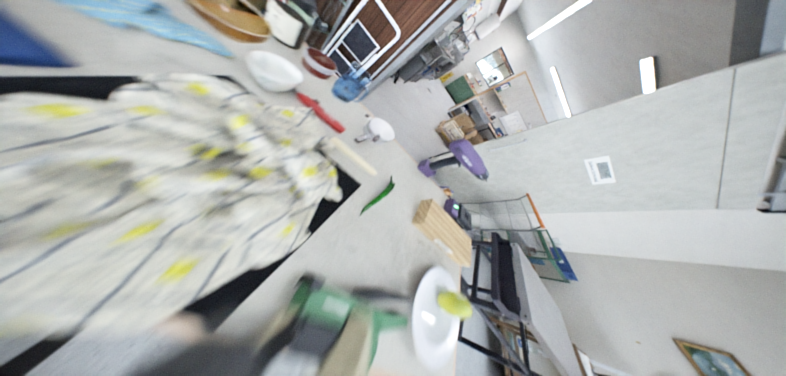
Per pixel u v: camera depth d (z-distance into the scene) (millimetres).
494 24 3775
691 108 899
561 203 1675
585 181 1415
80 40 171
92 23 181
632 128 1049
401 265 355
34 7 159
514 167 1563
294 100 331
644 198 1338
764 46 730
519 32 5127
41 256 102
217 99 216
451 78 6737
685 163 1080
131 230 127
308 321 168
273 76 303
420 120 3019
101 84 168
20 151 118
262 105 275
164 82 173
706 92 842
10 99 128
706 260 1613
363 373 76
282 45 367
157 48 212
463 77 6131
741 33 764
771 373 1131
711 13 1436
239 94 217
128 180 140
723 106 854
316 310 183
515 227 2346
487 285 2245
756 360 1186
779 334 1219
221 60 262
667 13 1710
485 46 5651
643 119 1000
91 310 122
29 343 393
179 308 147
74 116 144
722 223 1318
